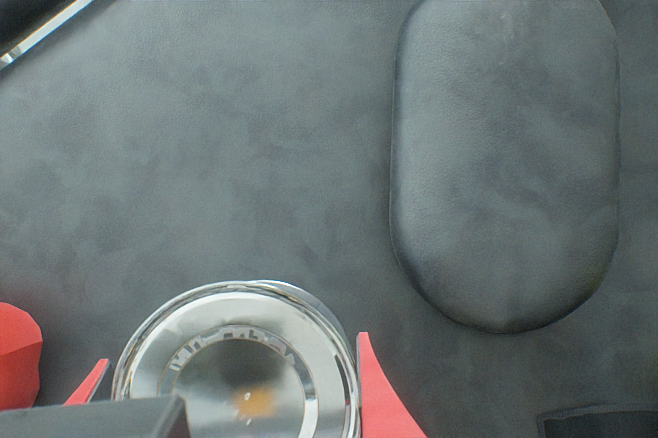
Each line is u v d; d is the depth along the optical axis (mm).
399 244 402
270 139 451
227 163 451
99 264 446
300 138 451
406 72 405
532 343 439
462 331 440
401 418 267
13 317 399
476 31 396
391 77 454
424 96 397
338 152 451
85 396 307
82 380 441
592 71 395
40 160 455
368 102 453
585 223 387
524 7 397
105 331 443
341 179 449
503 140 390
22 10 492
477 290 387
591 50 396
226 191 449
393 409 272
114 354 442
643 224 445
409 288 443
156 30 463
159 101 456
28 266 447
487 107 392
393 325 441
